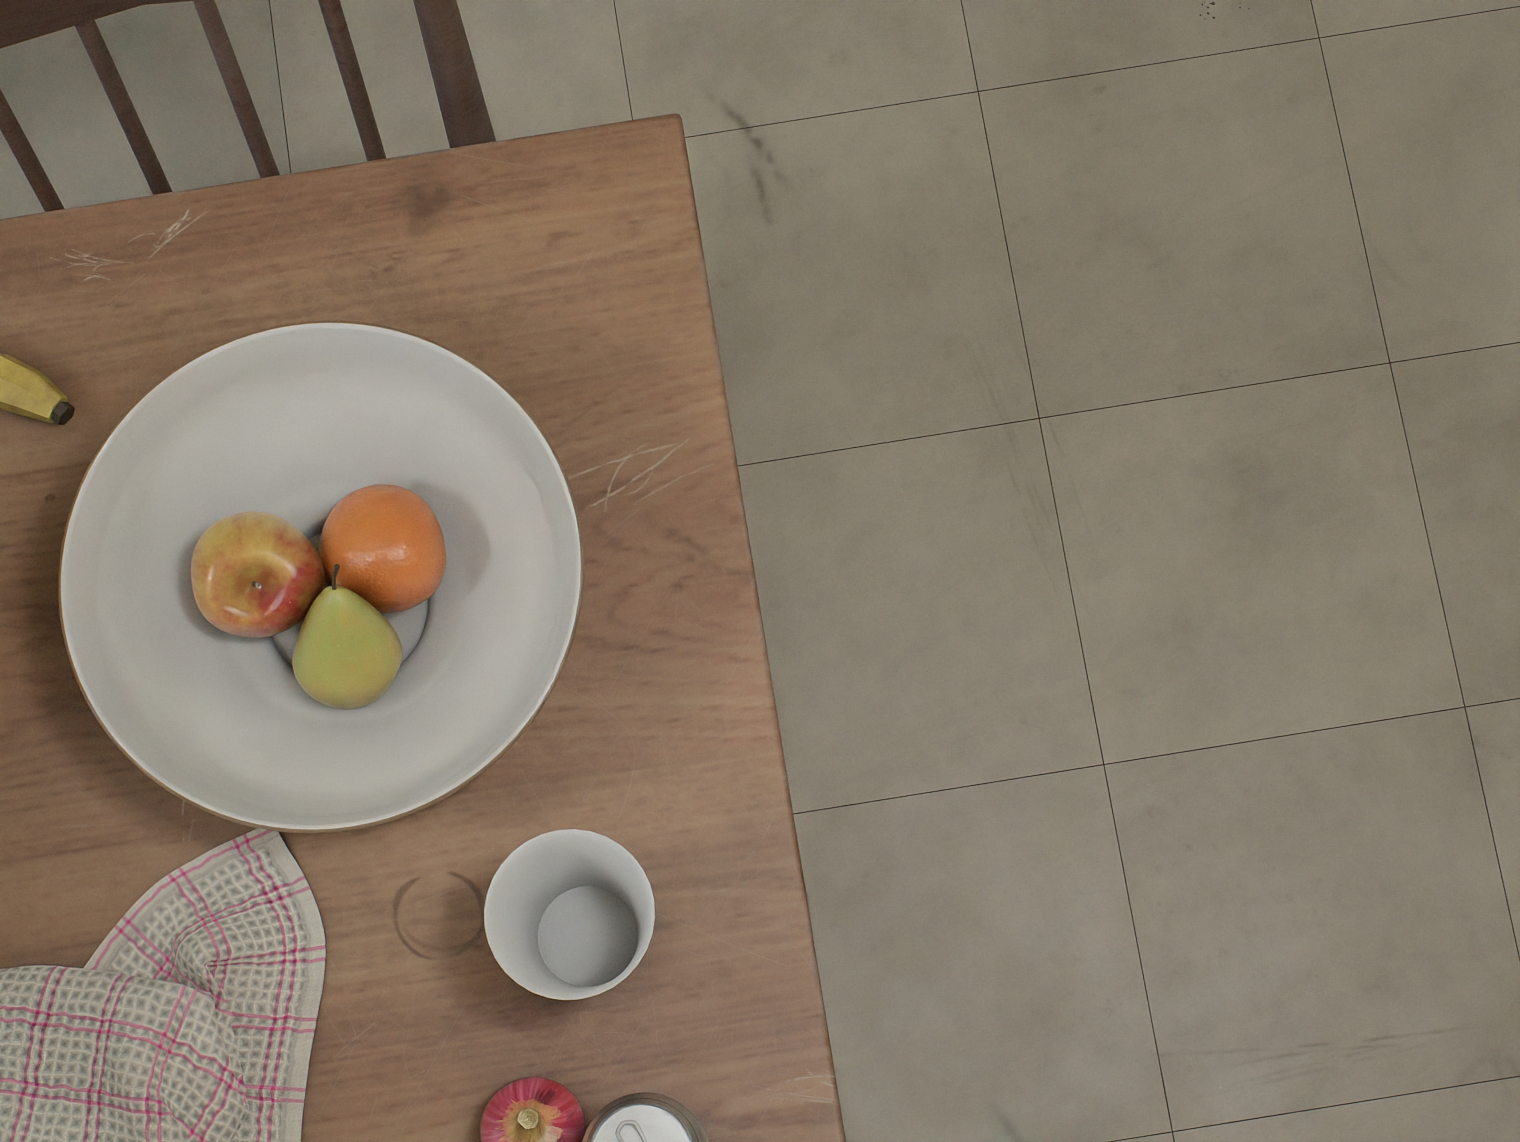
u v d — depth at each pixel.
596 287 1.699
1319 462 2.436
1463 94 2.509
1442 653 2.395
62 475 1.682
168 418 1.611
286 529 1.593
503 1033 1.600
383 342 1.604
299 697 1.628
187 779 1.560
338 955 1.612
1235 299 2.472
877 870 2.367
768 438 2.455
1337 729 2.383
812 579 2.425
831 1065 1.592
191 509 1.634
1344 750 2.379
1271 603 2.409
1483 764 2.373
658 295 1.697
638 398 1.683
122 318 1.703
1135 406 2.452
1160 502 2.432
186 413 1.617
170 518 1.629
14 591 1.667
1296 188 2.494
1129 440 2.446
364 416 1.641
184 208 1.718
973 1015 2.337
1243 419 2.447
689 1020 1.599
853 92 2.526
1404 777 2.372
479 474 1.631
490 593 1.627
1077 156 2.506
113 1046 1.566
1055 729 2.390
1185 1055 2.325
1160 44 2.528
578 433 1.679
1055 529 2.429
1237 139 2.506
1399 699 2.387
